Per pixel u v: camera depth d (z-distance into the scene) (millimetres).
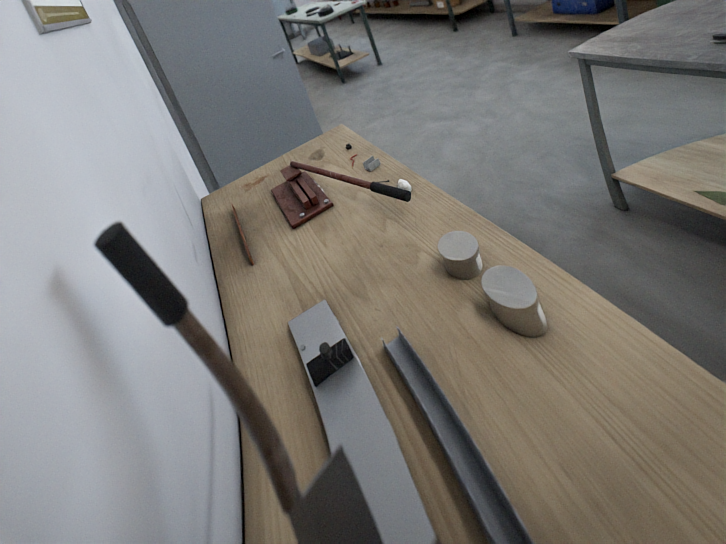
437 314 778
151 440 442
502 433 630
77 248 423
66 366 342
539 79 3198
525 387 657
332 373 725
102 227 516
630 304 1566
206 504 553
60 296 359
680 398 650
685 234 1759
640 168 1815
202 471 553
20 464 301
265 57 3070
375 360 741
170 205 997
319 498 482
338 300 896
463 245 839
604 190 1986
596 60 1631
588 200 1956
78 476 344
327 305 870
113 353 408
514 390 657
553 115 2682
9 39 494
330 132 1702
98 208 533
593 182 2046
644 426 631
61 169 475
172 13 2791
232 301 1008
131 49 1619
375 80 4496
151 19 2748
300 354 785
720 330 1521
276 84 3130
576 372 664
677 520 592
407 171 1254
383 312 825
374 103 3925
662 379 661
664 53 1460
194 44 2869
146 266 375
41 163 432
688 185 1715
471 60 4055
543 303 739
